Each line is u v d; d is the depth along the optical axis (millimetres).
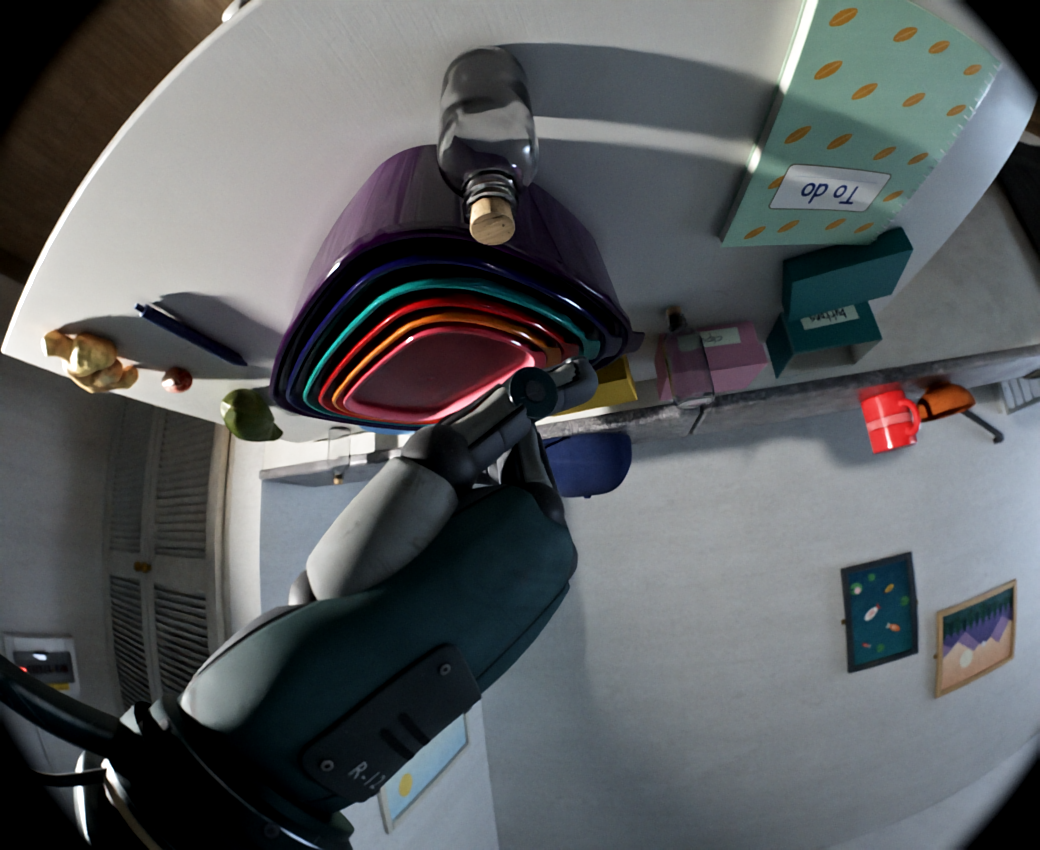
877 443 527
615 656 1458
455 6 110
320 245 236
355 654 66
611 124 174
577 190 218
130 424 1031
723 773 1205
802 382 508
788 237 247
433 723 75
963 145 138
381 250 157
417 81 142
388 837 791
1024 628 870
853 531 1303
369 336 204
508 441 109
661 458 1600
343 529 81
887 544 1244
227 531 769
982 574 1048
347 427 646
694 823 1166
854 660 1169
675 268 301
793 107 145
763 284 326
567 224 212
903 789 894
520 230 169
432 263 157
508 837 1343
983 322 432
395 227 142
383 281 176
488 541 86
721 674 1325
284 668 60
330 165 178
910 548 1206
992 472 1125
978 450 1172
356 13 105
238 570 734
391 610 73
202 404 468
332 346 214
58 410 875
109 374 290
